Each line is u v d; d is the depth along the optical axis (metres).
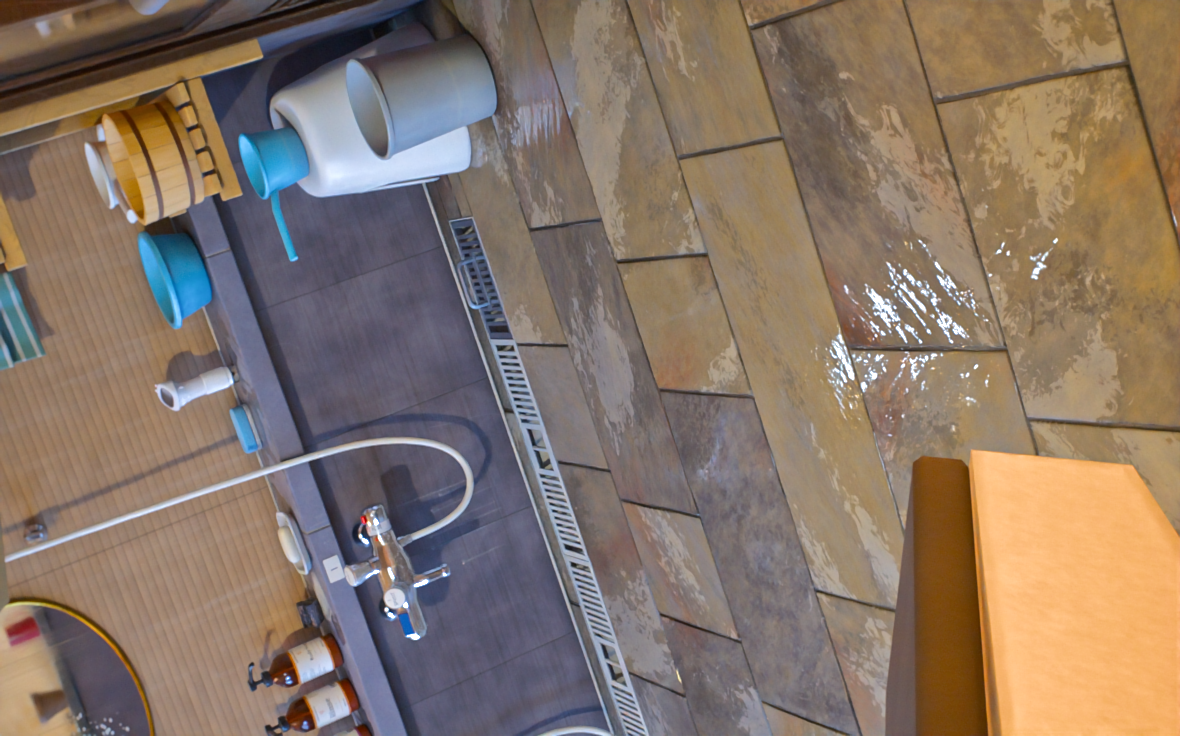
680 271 3.050
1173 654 0.054
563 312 3.586
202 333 4.005
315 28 3.477
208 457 4.015
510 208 3.640
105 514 3.929
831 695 3.118
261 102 3.898
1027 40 2.039
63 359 3.888
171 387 3.862
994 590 0.057
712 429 3.163
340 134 3.619
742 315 2.903
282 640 4.090
